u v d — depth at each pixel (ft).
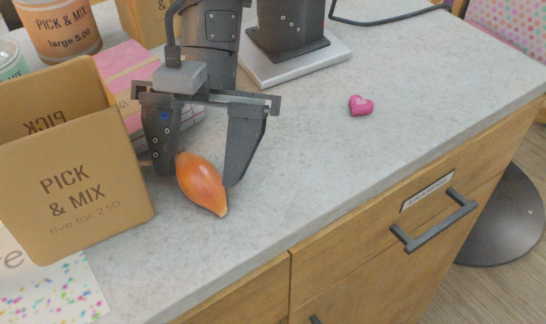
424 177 1.795
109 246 1.457
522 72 1.983
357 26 2.249
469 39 2.154
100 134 1.188
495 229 4.754
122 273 1.393
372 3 2.387
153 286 1.362
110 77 1.837
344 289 2.121
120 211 1.421
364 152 1.697
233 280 1.449
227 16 1.400
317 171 1.642
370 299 2.504
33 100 1.306
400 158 1.673
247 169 1.656
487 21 3.402
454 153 1.825
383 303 2.736
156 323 1.340
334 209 1.544
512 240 4.681
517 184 5.151
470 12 3.489
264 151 1.712
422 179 1.797
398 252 2.241
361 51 2.112
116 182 1.329
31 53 2.164
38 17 1.897
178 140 1.589
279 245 1.478
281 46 2.004
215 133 1.781
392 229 1.913
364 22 2.219
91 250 1.449
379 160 1.669
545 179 5.260
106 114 1.153
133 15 2.019
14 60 1.752
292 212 1.526
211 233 1.480
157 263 1.412
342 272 1.953
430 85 1.941
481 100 1.870
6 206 1.183
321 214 1.520
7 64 1.727
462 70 2.002
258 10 1.951
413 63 2.043
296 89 1.944
